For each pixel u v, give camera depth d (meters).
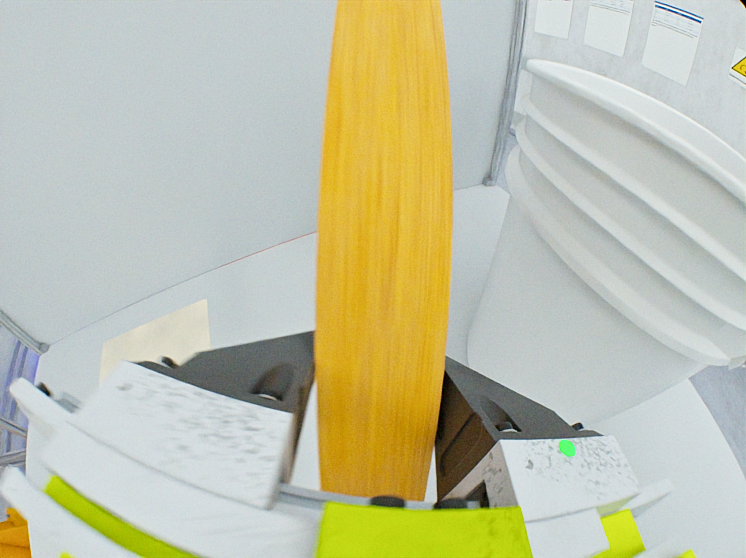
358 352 0.086
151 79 0.263
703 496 0.177
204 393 0.050
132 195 0.364
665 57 0.942
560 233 0.157
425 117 0.080
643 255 0.105
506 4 0.351
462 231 0.581
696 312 0.093
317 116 0.424
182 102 0.311
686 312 0.098
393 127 0.080
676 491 0.206
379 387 0.087
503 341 0.274
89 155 0.280
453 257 0.534
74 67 0.183
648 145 0.082
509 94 0.506
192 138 0.357
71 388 0.366
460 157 0.612
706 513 0.155
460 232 0.579
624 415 0.309
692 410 0.277
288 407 0.056
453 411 0.083
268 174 0.463
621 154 0.098
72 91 0.203
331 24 0.316
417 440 0.088
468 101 0.506
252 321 0.462
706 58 0.640
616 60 1.347
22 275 0.305
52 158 0.242
